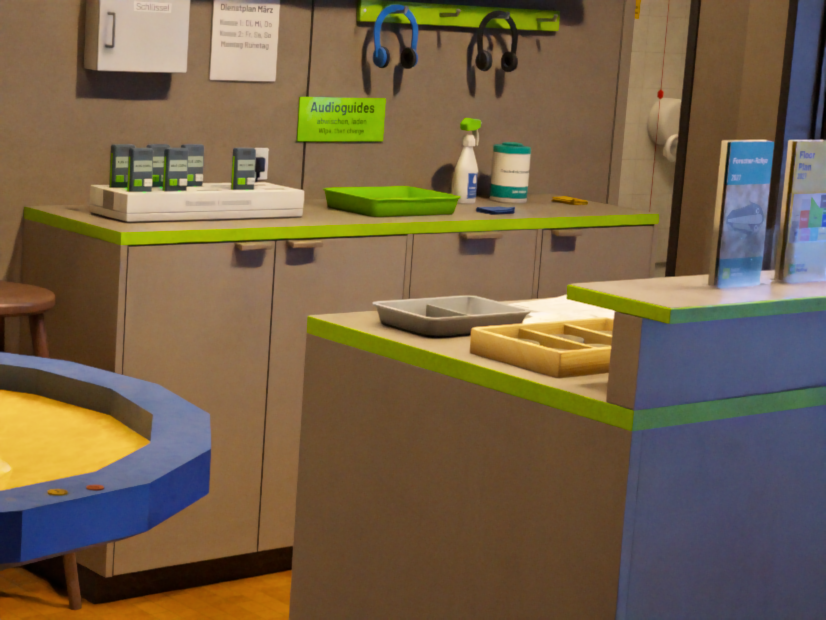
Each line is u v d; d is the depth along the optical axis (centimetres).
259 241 469.0
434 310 325.5
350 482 318.3
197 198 470.1
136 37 481.3
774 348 286.0
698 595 284.7
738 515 287.4
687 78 796.8
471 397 294.3
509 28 567.5
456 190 547.3
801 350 290.2
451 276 511.1
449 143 562.6
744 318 280.4
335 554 322.4
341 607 322.0
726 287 284.4
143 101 493.9
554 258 534.5
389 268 496.8
